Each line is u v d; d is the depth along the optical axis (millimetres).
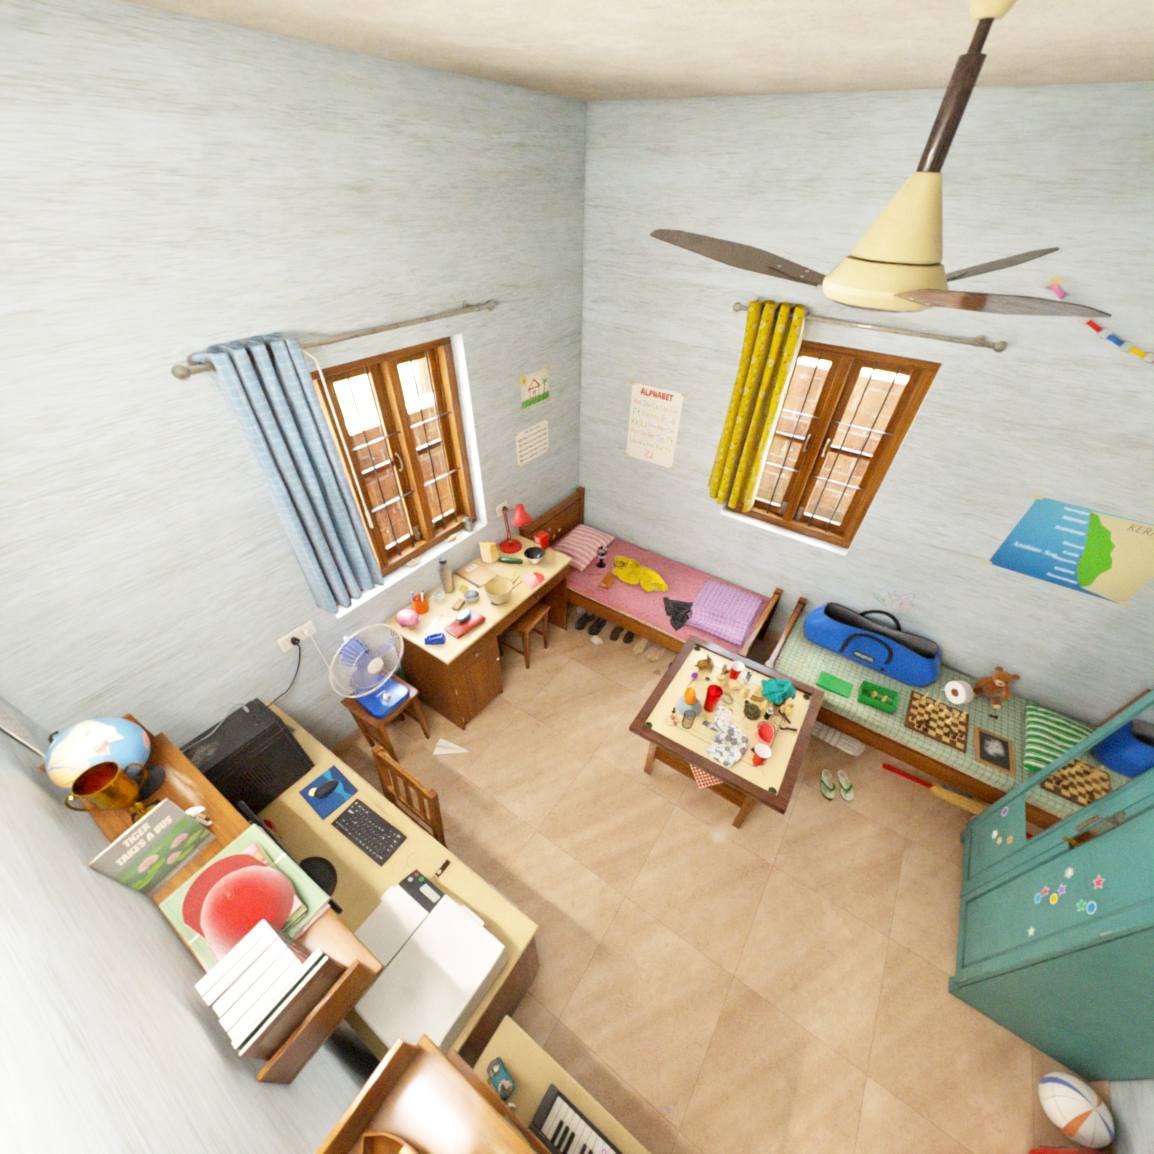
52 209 1273
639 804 2847
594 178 2766
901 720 2827
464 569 3232
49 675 1665
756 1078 1992
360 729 2939
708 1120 1899
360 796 2071
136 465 1631
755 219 2457
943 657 3190
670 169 2540
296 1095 954
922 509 2769
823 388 2846
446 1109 838
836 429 2929
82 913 843
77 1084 524
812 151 2202
